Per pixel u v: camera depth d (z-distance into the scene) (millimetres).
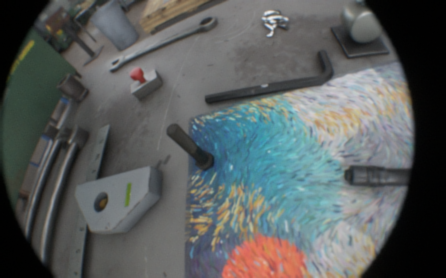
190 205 172
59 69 442
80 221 203
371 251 99
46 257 197
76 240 191
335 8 231
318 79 172
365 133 140
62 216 239
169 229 169
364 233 108
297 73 200
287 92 192
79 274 166
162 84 294
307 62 202
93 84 429
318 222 124
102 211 184
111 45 3520
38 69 384
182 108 248
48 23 2679
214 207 162
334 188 131
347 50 182
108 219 175
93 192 204
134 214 176
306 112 172
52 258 207
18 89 330
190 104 245
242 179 164
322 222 123
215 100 221
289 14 262
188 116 235
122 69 398
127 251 173
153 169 191
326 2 245
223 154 185
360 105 152
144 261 161
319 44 209
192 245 152
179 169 199
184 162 201
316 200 132
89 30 5756
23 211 1948
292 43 227
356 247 106
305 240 122
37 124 365
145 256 164
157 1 1690
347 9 164
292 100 184
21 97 336
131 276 158
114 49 3289
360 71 168
